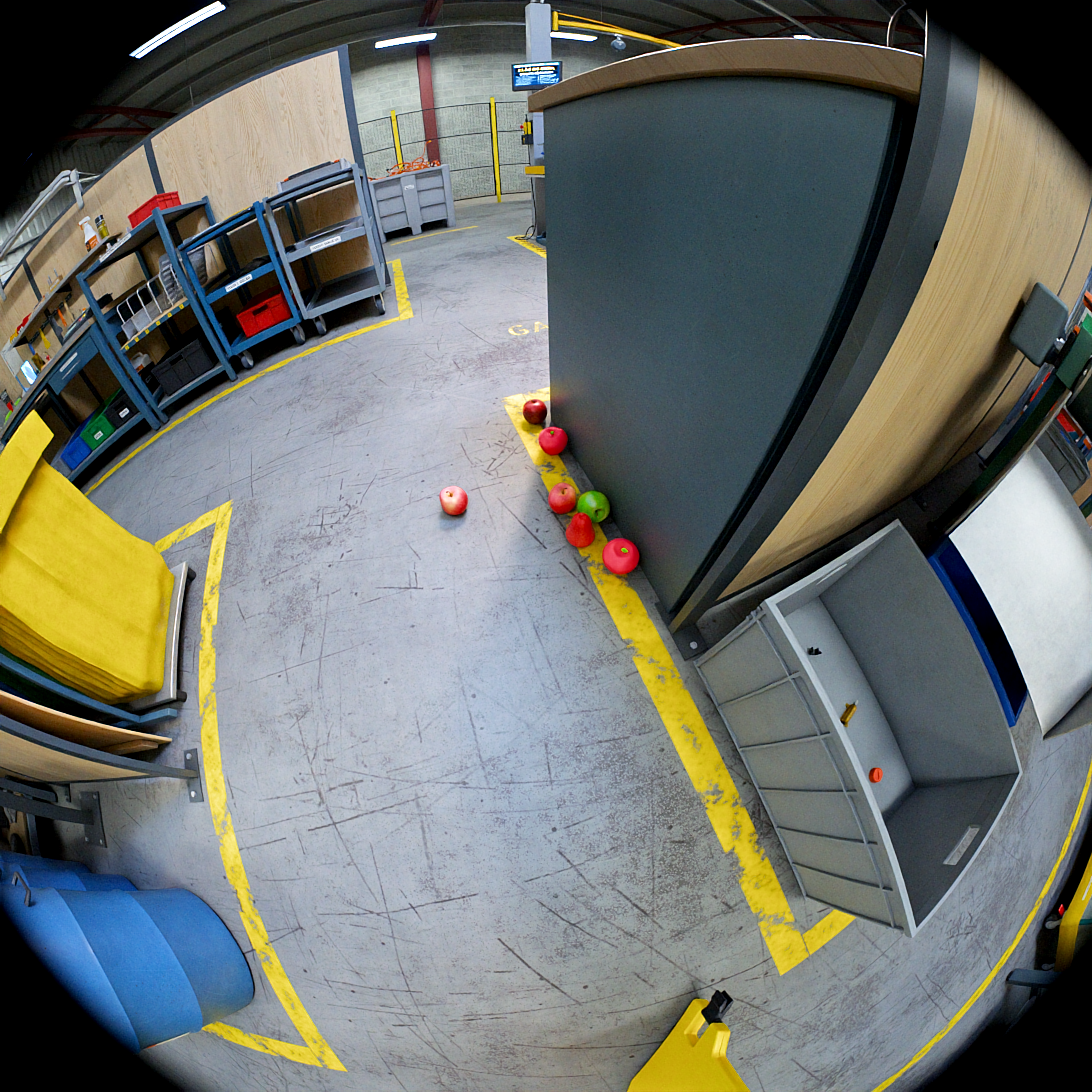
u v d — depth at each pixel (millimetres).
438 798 575
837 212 150
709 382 404
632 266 431
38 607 228
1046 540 247
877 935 313
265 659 700
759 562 559
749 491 424
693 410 457
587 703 675
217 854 428
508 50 2978
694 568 600
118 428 1155
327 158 1066
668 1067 183
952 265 126
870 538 486
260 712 632
